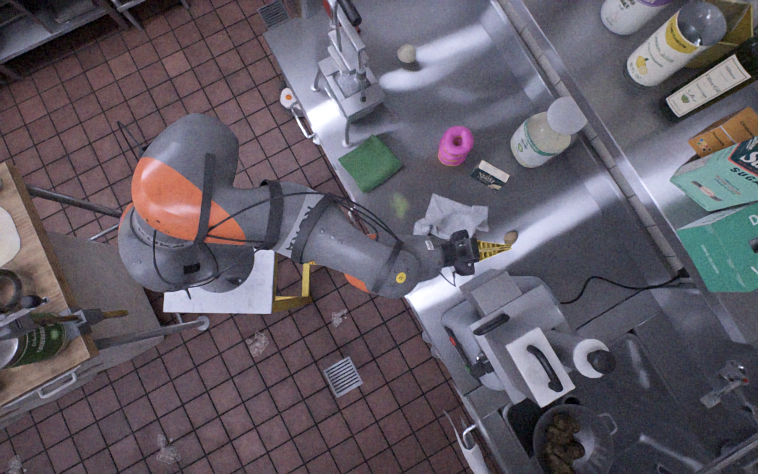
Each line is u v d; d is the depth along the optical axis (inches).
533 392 27.65
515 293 35.08
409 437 78.24
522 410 57.32
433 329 46.62
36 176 85.20
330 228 24.95
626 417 57.30
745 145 21.22
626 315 47.03
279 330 80.99
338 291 82.21
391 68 51.30
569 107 40.19
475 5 51.33
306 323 81.23
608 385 57.91
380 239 27.77
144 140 86.55
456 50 51.74
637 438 56.90
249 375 79.68
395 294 26.78
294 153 86.40
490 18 49.77
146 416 78.42
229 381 79.49
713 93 23.00
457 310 42.81
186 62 89.24
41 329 42.20
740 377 38.41
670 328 46.85
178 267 34.12
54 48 89.48
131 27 90.36
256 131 87.05
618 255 48.05
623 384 55.15
